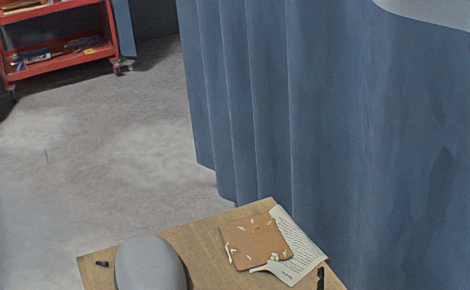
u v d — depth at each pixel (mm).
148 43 3919
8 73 3326
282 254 882
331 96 1163
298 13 1115
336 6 1056
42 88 3442
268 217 964
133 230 2193
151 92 3238
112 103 3164
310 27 1113
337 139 1205
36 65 3384
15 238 2196
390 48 848
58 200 2404
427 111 840
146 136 2813
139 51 3805
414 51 812
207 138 2187
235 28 1535
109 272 885
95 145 2781
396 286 1045
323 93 1171
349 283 1363
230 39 1562
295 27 1137
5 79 3206
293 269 857
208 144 2200
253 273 859
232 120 1707
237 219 975
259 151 1544
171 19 3965
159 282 780
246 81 1607
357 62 1065
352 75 1097
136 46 3892
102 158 2671
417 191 918
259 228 940
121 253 845
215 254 904
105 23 3794
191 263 890
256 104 1471
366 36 972
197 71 2049
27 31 3606
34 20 3592
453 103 802
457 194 859
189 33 1985
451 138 829
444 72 791
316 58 1140
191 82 2101
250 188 1805
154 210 2294
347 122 1163
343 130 1182
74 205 2364
